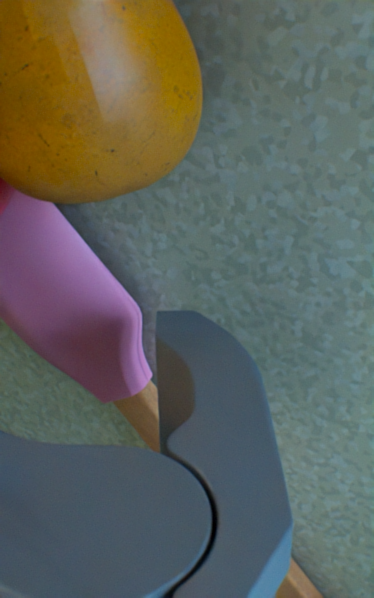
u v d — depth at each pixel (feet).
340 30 0.588
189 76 0.567
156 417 0.938
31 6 0.504
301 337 0.800
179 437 0.529
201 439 0.527
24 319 0.919
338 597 1.068
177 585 0.423
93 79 0.518
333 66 0.608
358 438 0.854
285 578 1.037
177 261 0.813
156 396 0.940
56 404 1.088
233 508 0.468
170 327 0.706
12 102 0.530
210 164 0.718
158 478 0.493
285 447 0.920
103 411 1.046
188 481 0.490
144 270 0.844
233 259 0.777
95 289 0.842
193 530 0.452
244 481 0.489
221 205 0.742
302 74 0.624
